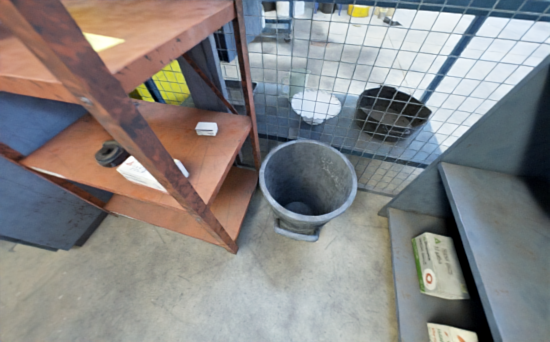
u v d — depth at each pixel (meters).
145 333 0.709
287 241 0.933
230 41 0.854
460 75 2.016
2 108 0.582
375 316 0.742
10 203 0.641
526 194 0.531
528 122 0.442
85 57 0.182
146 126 0.271
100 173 0.586
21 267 0.849
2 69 0.228
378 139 1.069
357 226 0.977
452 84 1.890
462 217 0.489
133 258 0.880
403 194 0.804
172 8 0.407
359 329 0.717
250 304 0.772
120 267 0.855
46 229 0.756
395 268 0.746
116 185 0.558
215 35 0.853
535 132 0.456
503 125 0.465
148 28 0.318
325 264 0.866
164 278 0.829
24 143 0.647
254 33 1.096
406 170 1.200
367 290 0.799
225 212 0.925
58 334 0.702
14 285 0.803
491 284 0.393
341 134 1.094
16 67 0.230
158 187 0.510
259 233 0.958
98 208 0.956
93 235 0.946
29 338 0.693
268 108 1.253
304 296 0.789
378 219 0.999
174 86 1.344
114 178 0.574
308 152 0.760
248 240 0.936
